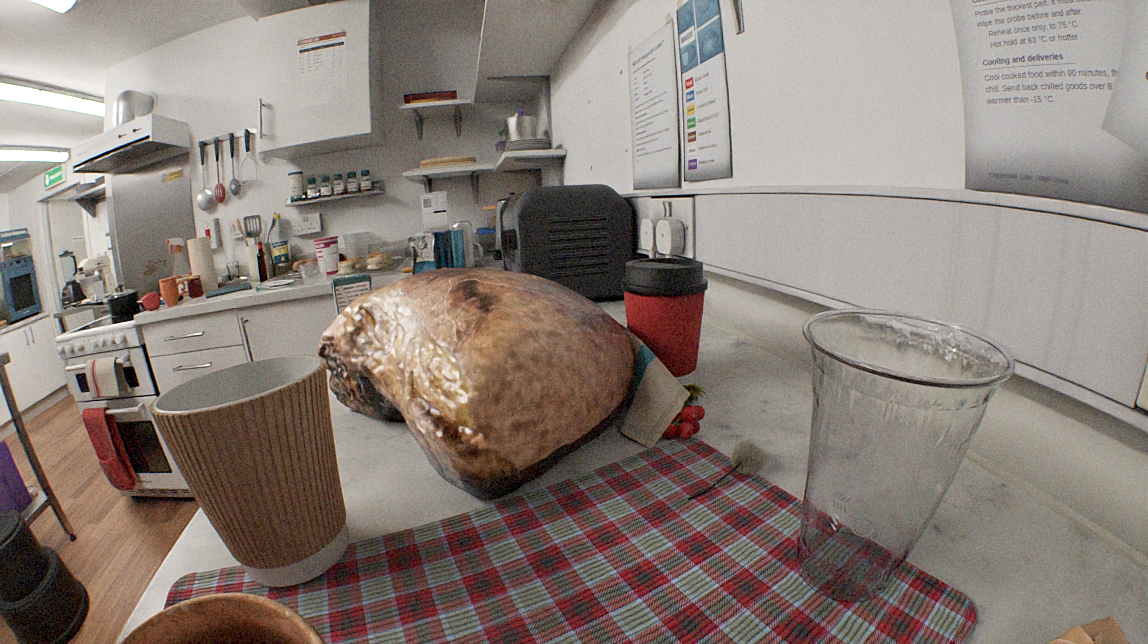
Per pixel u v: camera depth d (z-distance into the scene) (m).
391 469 0.301
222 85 1.441
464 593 0.187
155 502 1.332
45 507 0.803
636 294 0.391
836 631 0.140
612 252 0.761
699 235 0.560
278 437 0.165
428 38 1.657
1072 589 0.096
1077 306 0.129
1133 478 0.095
